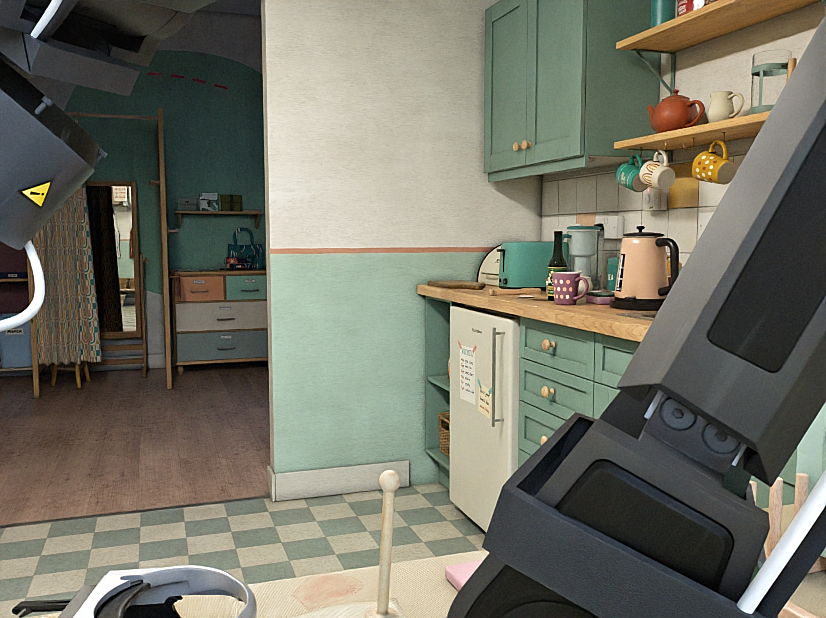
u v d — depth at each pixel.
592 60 2.568
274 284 3.127
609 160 2.781
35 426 4.476
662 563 0.167
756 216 0.170
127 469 3.649
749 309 0.172
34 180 0.278
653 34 2.350
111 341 6.319
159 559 2.633
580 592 0.171
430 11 3.234
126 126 6.201
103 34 0.297
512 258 2.887
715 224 0.180
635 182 2.488
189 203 6.282
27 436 4.253
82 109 6.084
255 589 0.525
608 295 2.341
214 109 6.411
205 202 6.331
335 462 3.285
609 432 0.175
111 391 5.481
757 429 0.173
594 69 2.574
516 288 2.889
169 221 6.378
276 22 3.032
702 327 0.176
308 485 3.239
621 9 2.586
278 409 3.182
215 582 0.428
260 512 3.079
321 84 3.113
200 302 6.080
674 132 2.268
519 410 2.509
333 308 3.218
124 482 3.456
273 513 3.068
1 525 2.937
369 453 3.332
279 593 0.519
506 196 3.430
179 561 2.617
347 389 3.271
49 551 2.701
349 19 3.125
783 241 0.168
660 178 2.365
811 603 0.503
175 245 6.412
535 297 2.624
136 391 5.480
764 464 0.178
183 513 3.069
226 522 2.972
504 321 2.550
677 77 2.577
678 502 0.166
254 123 6.529
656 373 0.183
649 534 0.167
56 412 4.831
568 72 2.653
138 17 0.281
